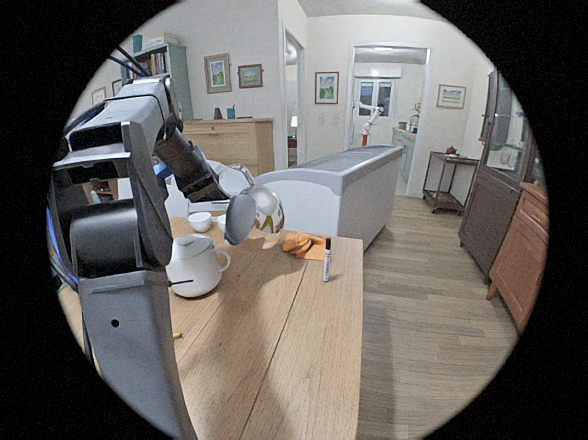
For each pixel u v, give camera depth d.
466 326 1.246
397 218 2.675
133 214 0.156
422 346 1.156
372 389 0.966
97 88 2.576
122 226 0.151
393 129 5.694
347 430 0.289
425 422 0.791
